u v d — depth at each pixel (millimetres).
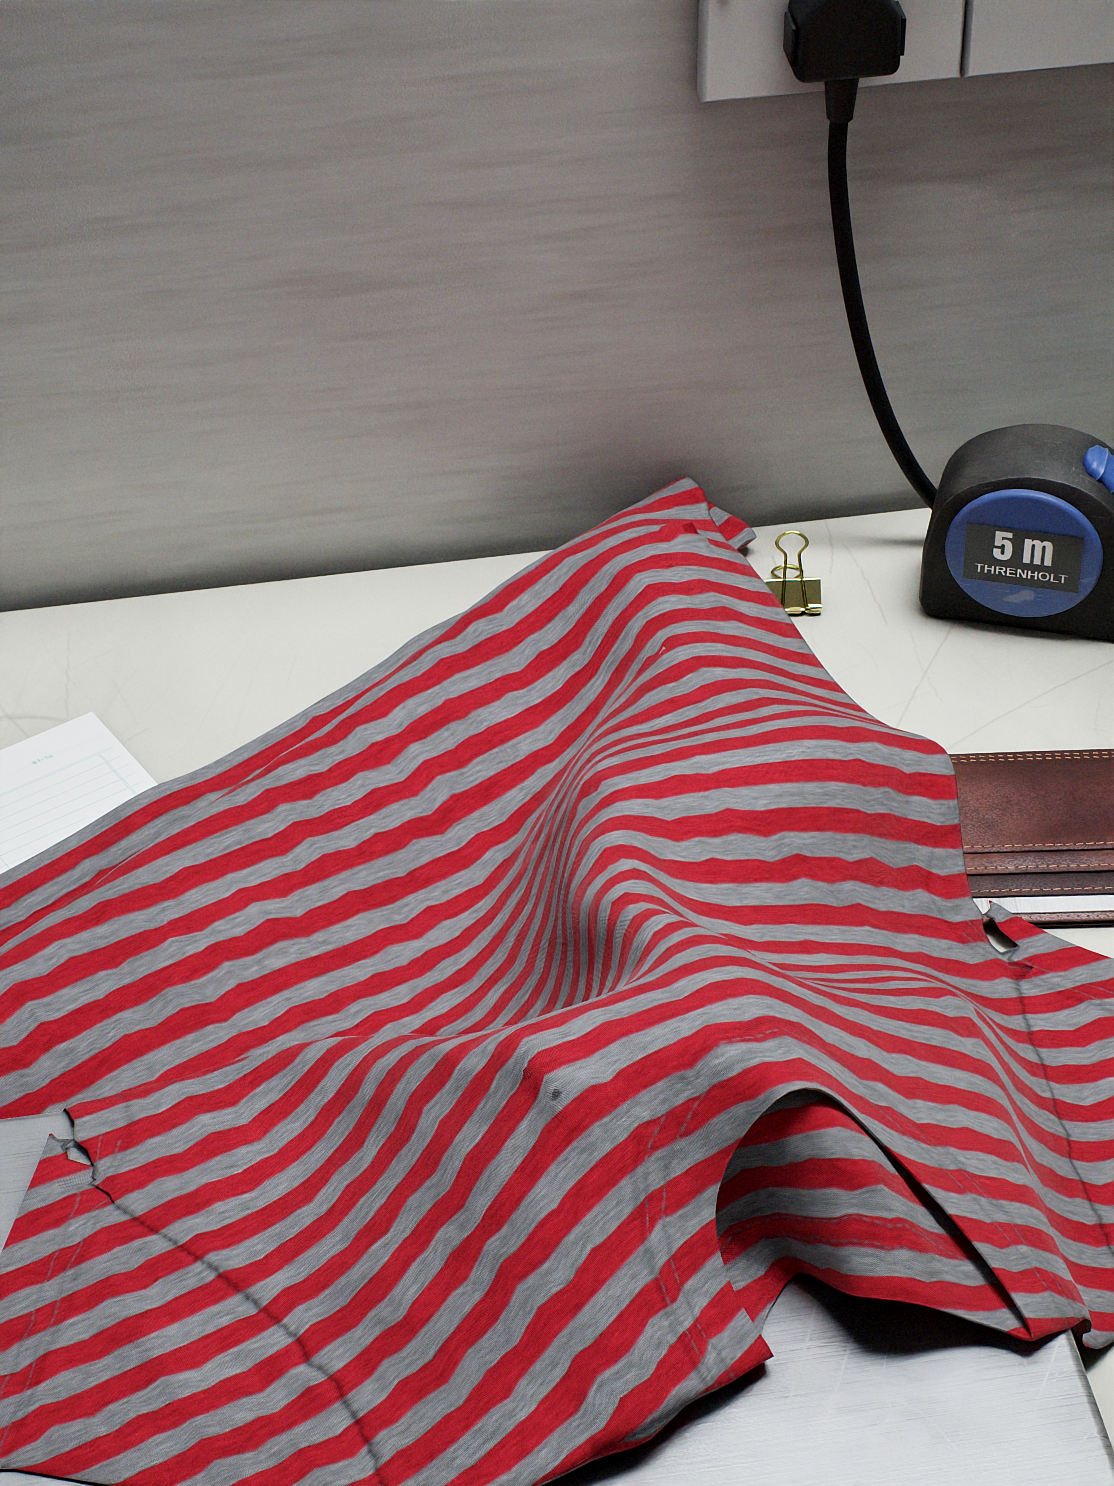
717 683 1220
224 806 1221
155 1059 1154
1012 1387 997
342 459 1320
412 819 1230
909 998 1090
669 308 1303
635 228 1279
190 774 1261
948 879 1197
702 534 1314
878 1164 1006
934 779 1201
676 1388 978
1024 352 1342
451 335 1294
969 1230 1016
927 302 1320
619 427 1332
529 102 1239
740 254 1293
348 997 1178
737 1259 1018
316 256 1264
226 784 1257
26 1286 1020
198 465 1311
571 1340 976
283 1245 1028
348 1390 990
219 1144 1059
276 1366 999
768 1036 1004
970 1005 1105
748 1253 1019
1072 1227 1101
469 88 1232
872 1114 1018
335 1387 992
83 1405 990
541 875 1180
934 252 1307
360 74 1221
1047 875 1218
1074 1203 1109
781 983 1034
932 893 1191
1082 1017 1176
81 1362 1001
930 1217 1018
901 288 1314
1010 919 1202
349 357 1293
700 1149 996
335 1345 999
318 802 1228
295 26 1206
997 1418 989
